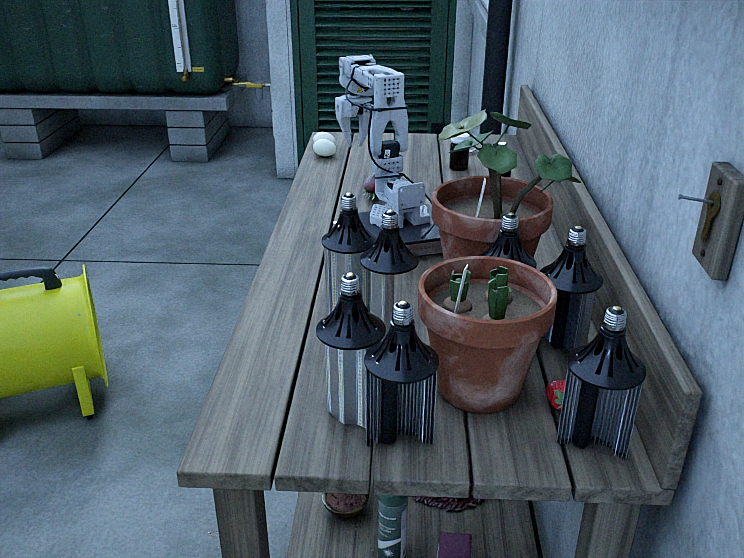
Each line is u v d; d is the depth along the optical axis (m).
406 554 1.437
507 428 0.876
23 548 1.778
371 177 1.500
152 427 2.172
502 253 0.975
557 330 1.008
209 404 0.917
